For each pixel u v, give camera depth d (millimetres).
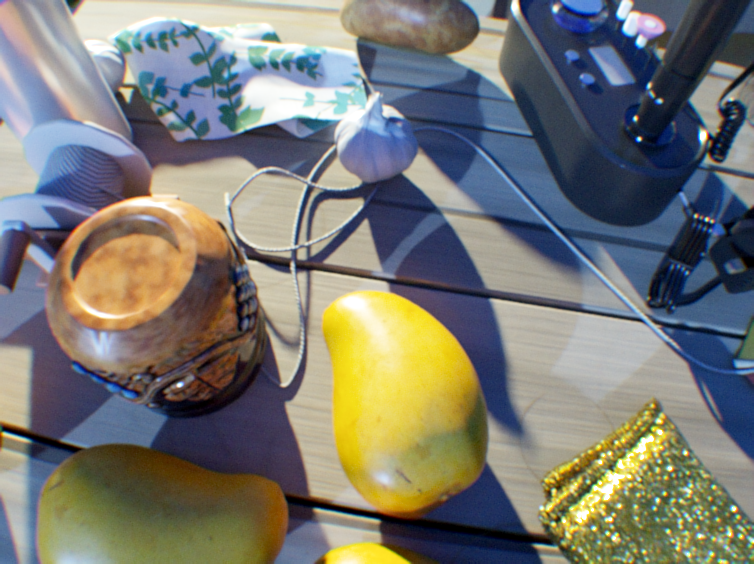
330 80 379
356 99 374
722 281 294
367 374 229
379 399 220
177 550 195
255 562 206
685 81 248
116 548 189
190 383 220
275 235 324
